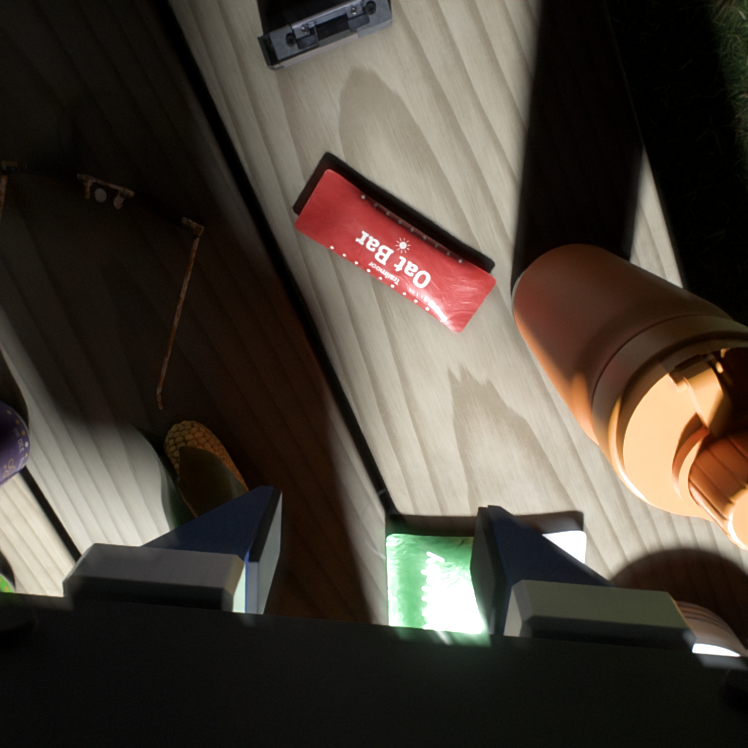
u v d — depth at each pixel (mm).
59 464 490
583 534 480
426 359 453
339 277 438
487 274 426
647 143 1093
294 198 423
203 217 429
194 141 414
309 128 409
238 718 79
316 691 84
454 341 448
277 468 484
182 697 82
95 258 440
